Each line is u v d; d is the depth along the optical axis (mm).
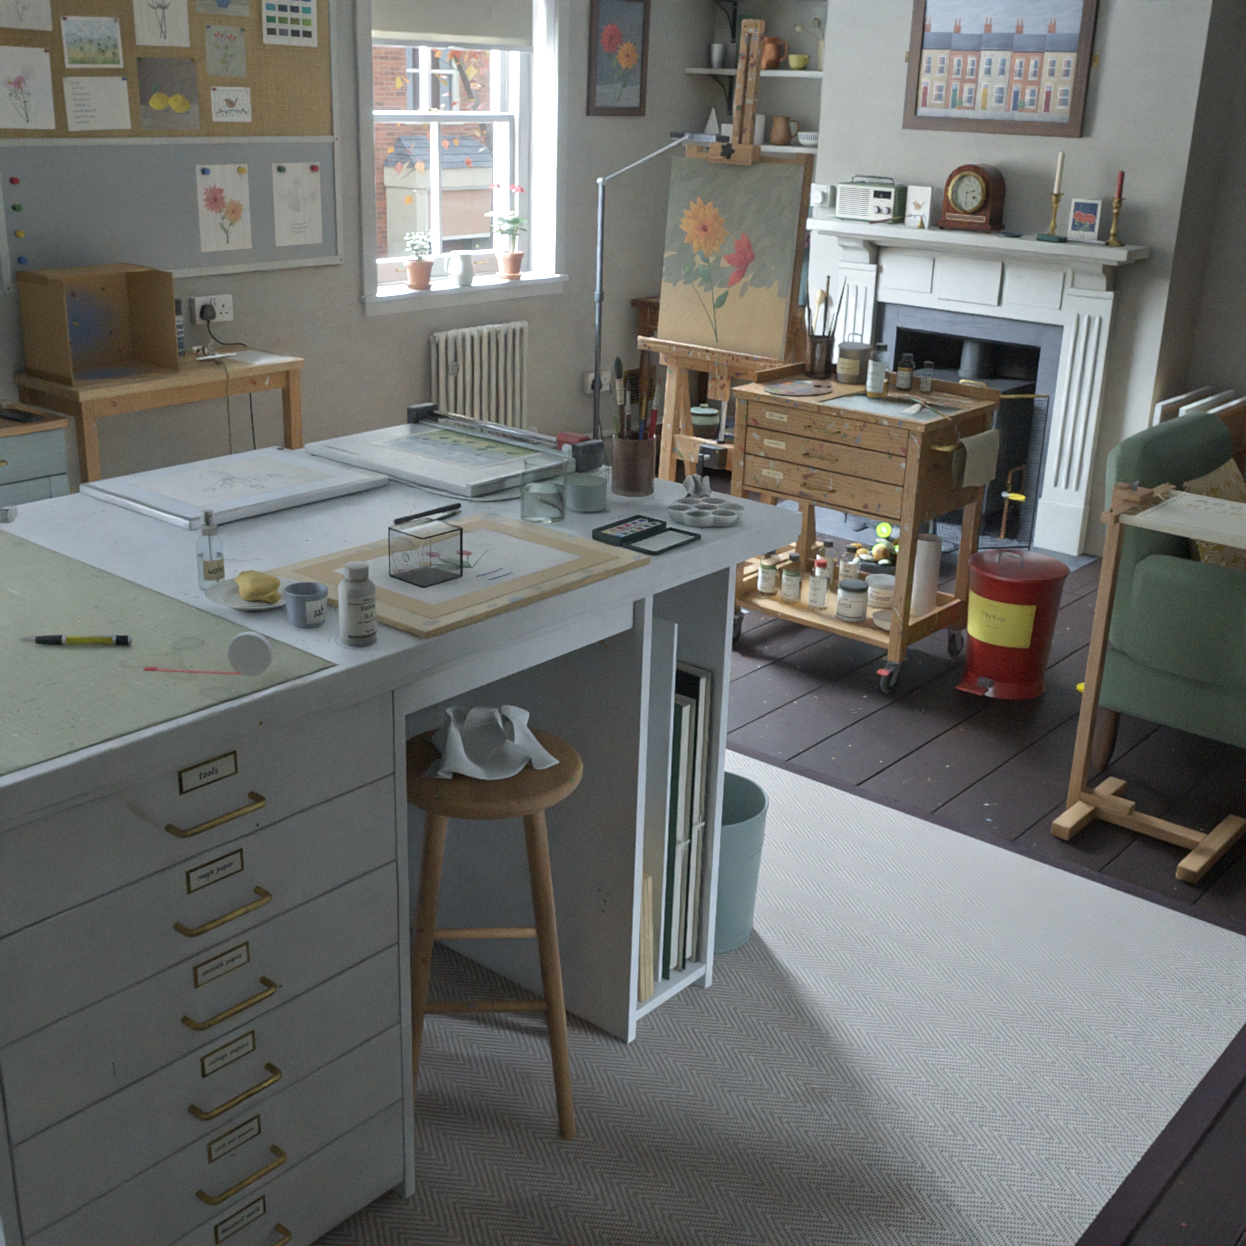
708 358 4835
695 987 2881
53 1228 1795
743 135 4704
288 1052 2033
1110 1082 2643
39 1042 1714
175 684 1835
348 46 5117
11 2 4184
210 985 1895
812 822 3542
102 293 4579
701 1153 2435
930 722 4136
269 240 5042
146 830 1758
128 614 2063
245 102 4842
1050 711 4238
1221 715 3598
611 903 2645
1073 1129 2520
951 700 4290
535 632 2182
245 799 1864
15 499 4066
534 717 2655
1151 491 3366
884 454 4139
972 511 4430
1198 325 5570
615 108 6193
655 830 2702
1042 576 4181
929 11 5558
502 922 2855
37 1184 1760
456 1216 2283
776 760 3859
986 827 3558
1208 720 3622
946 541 5717
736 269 4785
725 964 2960
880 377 4299
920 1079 2635
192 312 4881
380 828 2066
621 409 2730
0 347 4422
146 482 2640
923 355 6200
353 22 5108
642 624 2433
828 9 5837
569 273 6252
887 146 5819
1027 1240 2273
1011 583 4186
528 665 2260
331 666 1907
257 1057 1990
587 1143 2449
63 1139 1774
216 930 1880
